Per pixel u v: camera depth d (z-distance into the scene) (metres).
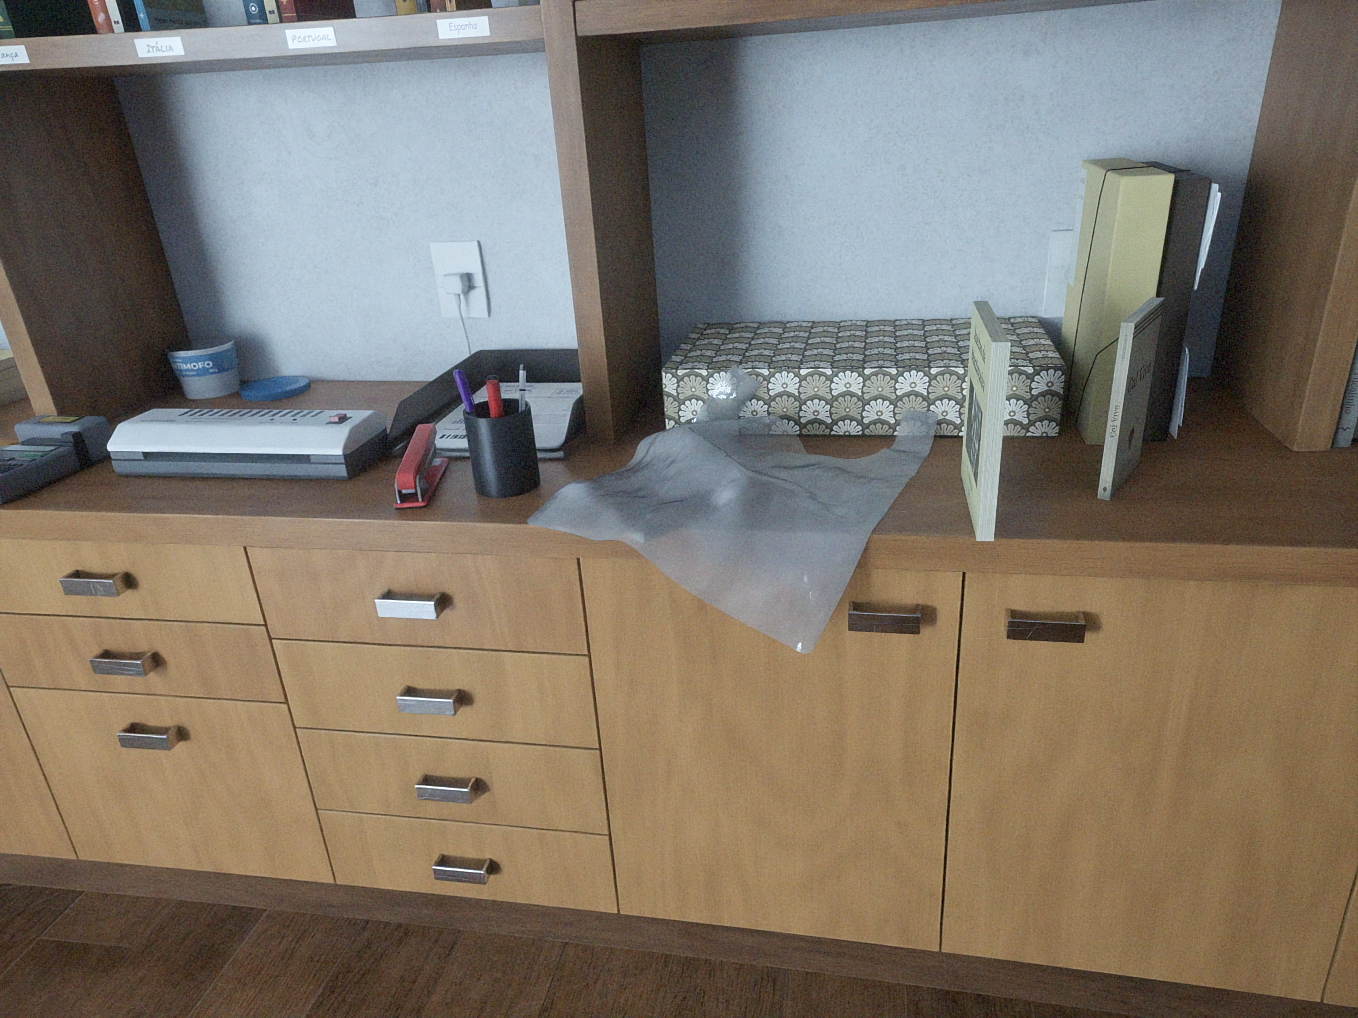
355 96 1.462
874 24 1.241
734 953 1.371
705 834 1.217
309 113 1.486
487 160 1.463
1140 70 1.254
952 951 1.217
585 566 1.084
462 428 1.352
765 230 1.426
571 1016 1.315
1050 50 1.263
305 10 1.173
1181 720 1.020
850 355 1.262
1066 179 1.322
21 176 1.367
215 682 1.270
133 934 1.501
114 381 1.530
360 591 1.161
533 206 1.478
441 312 1.571
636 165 1.351
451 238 1.525
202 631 1.237
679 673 1.121
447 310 1.567
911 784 1.123
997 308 1.408
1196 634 0.977
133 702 1.313
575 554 1.057
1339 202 1.024
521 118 1.427
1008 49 1.272
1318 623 0.948
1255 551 0.910
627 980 1.361
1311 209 1.088
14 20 1.234
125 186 1.547
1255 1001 1.224
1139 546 0.929
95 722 1.343
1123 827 1.090
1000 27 1.263
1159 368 1.132
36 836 1.470
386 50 1.130
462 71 1.416
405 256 1.552
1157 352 1.125
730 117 1.370
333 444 1.190
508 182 1.470
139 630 1.256
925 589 1.014
